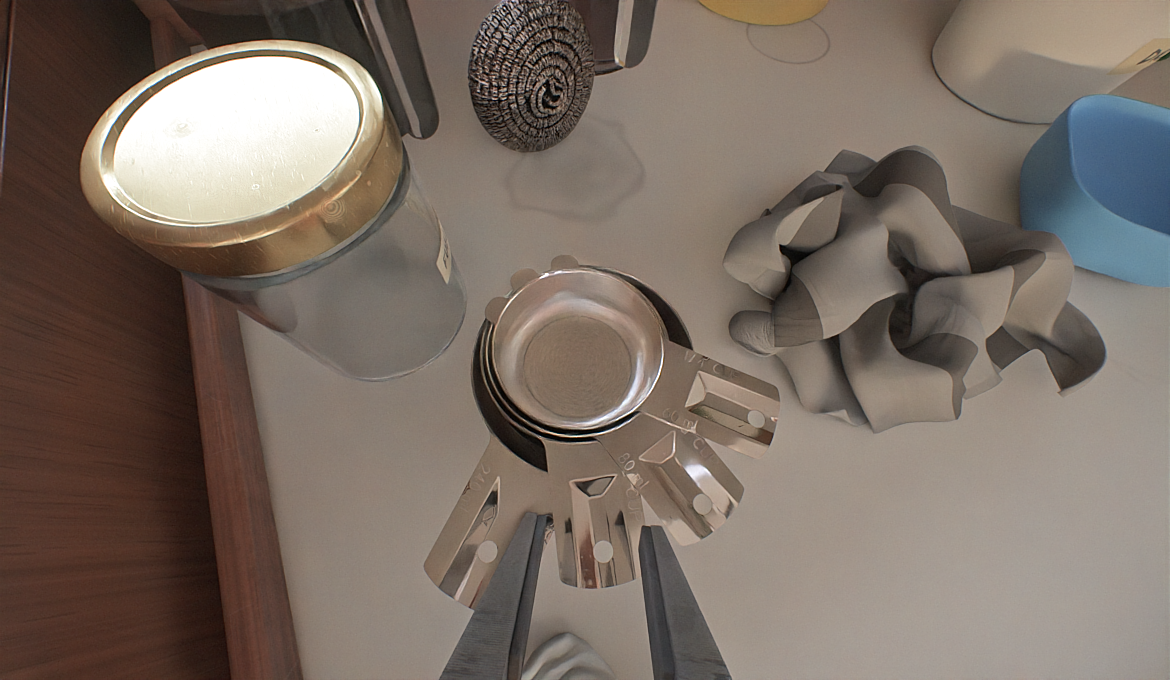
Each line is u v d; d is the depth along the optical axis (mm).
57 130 199
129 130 121
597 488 137
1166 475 197
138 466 168
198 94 128
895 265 221
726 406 147
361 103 127
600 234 245
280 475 187
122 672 133
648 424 143
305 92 129
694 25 328
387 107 129
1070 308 210
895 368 181
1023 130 289
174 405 198
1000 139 285
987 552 181
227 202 111
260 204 111
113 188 112
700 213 253
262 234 107
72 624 126
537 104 231
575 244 241
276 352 210
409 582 172
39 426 140
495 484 137
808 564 178
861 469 194
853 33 329
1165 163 248
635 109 288
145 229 106
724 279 234
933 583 176
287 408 199
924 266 204
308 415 198
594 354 176
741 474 192
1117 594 176
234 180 114
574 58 229
